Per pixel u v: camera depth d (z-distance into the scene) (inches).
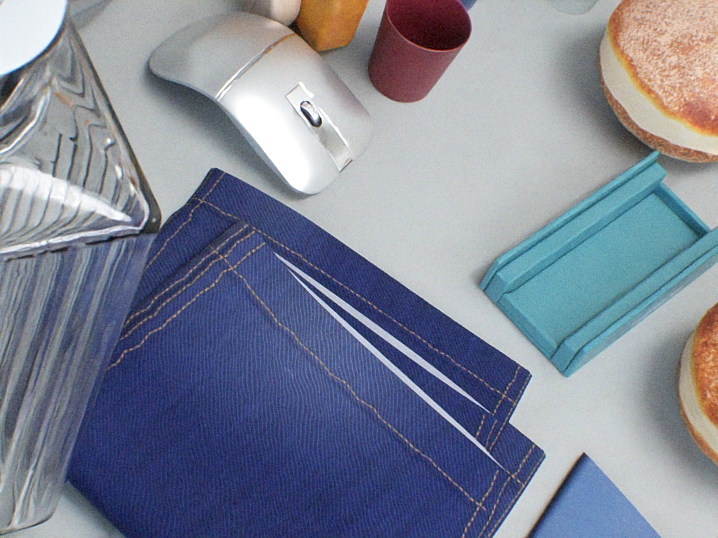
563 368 29.50
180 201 29.22
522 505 27.87
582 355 29.02
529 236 30.00
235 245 28.32
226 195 29.39
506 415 28.52
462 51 33.23
